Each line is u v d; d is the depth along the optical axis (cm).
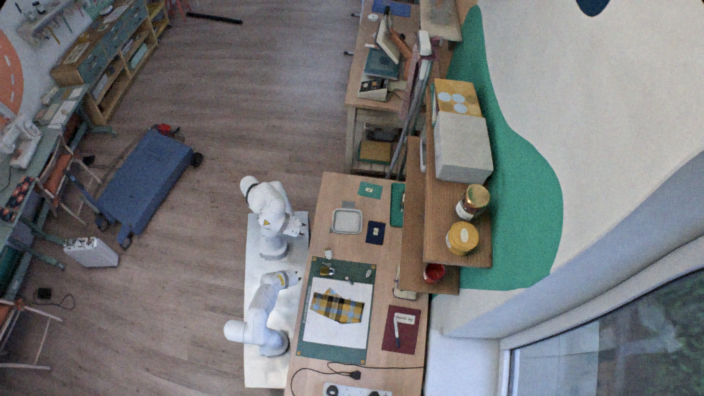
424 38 125.1
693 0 26.4
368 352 147.9
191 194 266.0
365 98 199.6
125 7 264.8
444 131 105.2
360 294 159.8
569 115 60.6
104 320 210.9
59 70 219.0
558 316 93.3
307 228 192.6
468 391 123.3
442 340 133.4
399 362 146.2
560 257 60.1
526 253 75.4
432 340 133.3
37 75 208.4
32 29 182.8
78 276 224.0
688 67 27.4
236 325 120.5
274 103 314.2
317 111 311.2
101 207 237.7
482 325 110.3
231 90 321.3
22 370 179.5
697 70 26.3
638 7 34.4
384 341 149.7
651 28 32.5
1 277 197.0
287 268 181.4
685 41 27.6
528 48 80.4
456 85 120.3
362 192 185.4
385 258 169.2
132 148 285.6
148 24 322.6
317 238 172.4
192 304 225.5
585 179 54.1
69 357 190.4
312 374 142.1
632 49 37.0
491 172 100.3
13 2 174.3
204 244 247.1
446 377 126.2
